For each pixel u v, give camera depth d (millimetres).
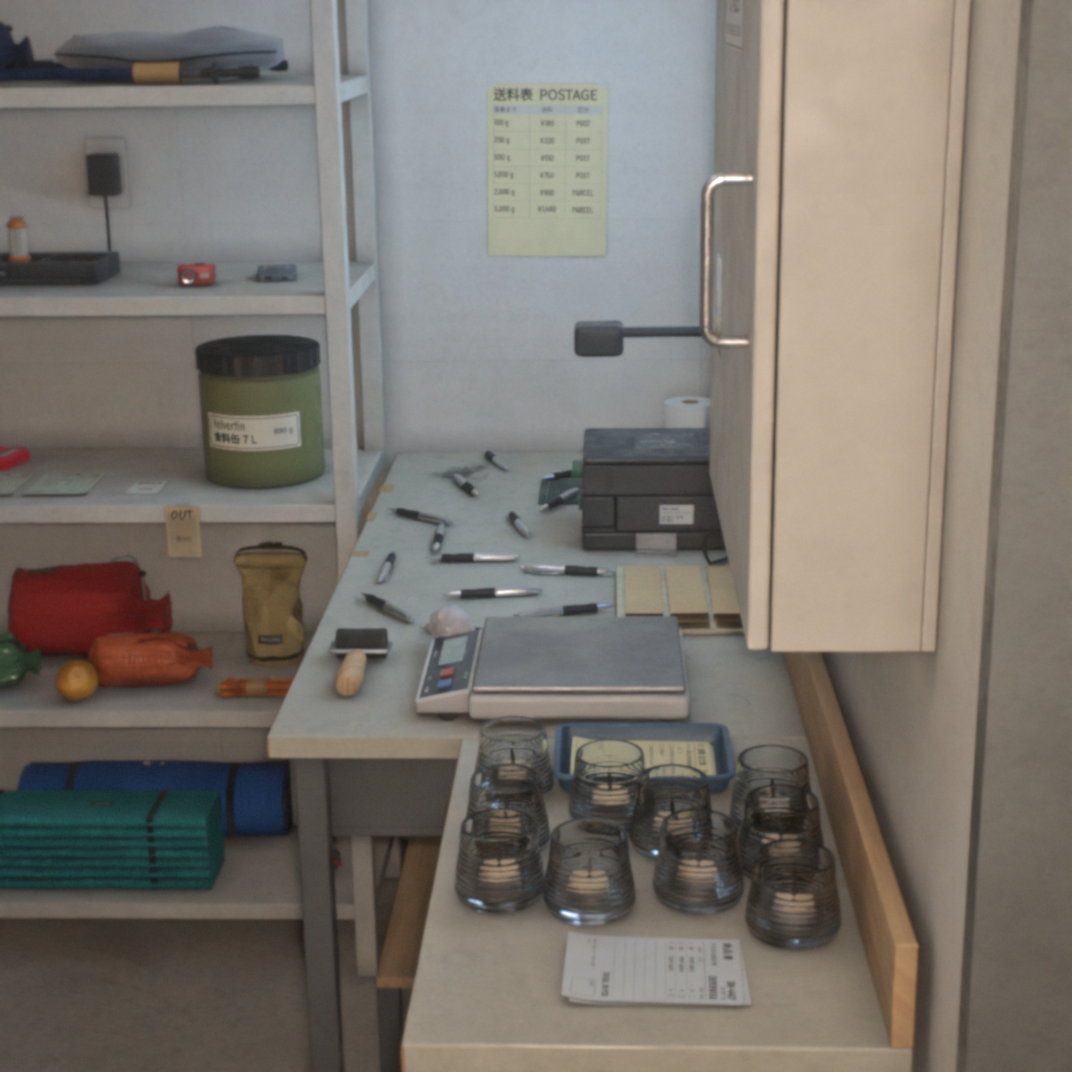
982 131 1176
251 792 3284
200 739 3447
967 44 1215
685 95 3065
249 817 3285
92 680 3017
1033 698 1144
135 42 2776
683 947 1528
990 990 1206
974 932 1194
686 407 3095
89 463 3157
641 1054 1393
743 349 1374
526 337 3196
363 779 2068
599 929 1566
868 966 1500
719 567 2522
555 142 3095
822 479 1306
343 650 2194
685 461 2597
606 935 1556
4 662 3063
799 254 1259
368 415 3201
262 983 3098
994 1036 1215
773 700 2071
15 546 3348
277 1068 2851
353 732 1998
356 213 3098
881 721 1616
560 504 2888
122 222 3166
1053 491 1105
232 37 2791
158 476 3063
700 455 2600
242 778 3299
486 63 3062
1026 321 1075
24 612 3186
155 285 2902
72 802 3168
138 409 3263
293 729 2009
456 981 1487
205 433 2995
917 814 1430
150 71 2707
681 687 1993
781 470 1305
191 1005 3034
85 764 3343
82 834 3110
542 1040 1401
